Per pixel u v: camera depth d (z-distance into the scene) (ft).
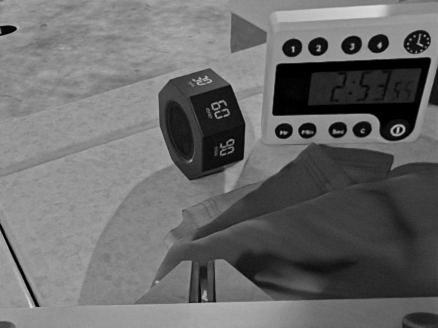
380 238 1.128
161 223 1.346
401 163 1.395
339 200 1.157
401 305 0.334
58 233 1.366
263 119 1.476
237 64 1.845
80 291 1.224
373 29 1.290
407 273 1.055
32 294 1.340
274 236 1.121
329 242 1.125
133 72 8.285
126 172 1.505
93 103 1.781
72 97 7.983
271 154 1.484
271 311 0.346
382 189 1.175
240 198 1.352
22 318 0.377
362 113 1.412
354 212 1.148
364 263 1.092
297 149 1.486
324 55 1.341
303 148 1.486
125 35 9.205
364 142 1.462
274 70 1.381
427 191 1.186
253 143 1.528
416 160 1.396
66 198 1.458
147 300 0.500
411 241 1.115
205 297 1.057
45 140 1.664
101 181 1.491
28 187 1.511
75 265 1.282
